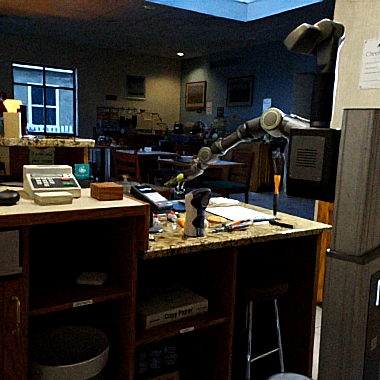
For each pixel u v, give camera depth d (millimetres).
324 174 1277
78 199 1404
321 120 1326
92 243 1717
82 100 9702
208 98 10039
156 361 1751
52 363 1598
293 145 1333
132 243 1416
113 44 9248
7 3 6509
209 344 1823
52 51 9229
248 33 7646
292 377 1660
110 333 1597
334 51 1301
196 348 1907
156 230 1631
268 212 2121
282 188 8209
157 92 10678
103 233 1619
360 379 1260
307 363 1994
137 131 10003
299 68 7766
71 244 1930
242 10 6691
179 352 2028
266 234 1685
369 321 1258
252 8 6636
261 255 2207
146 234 1389
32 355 1519
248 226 1747
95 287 1456
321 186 1288
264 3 6424
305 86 8079
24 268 1236
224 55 9493
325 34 1292
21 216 1166
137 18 6871
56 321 1989
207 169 9118
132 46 9450
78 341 1624
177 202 2232
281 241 2086
